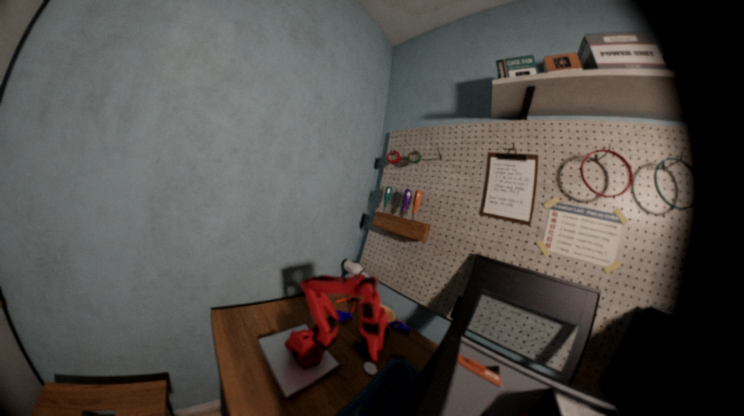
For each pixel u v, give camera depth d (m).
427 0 0.455
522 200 0.299
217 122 0.373
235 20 0.326
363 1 0.578
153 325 0.311
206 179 0.381
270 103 0.448
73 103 0.159
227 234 0.435
